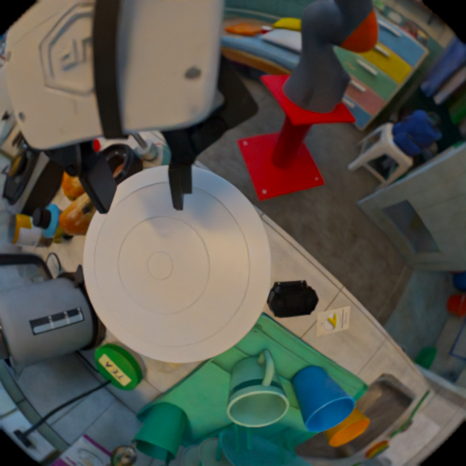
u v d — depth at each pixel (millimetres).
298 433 208
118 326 198
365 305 985
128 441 144
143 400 243
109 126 52
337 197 1104
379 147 788
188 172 105
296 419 218
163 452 131
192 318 198
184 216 215
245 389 162
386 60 459
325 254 1054
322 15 177
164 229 214
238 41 849
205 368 249
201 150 93
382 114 1088
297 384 209
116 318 199
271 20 891
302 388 191
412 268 994
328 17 174
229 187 218
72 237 299
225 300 200
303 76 433
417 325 904
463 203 322
